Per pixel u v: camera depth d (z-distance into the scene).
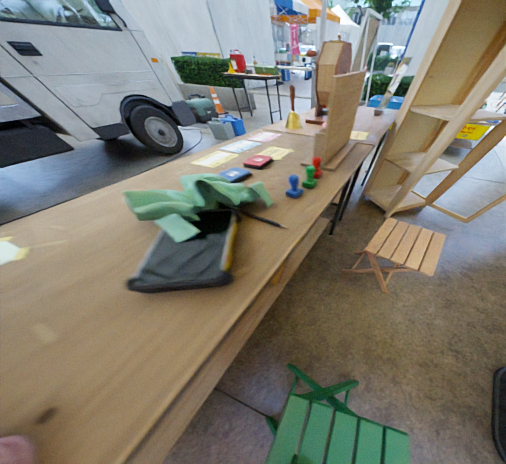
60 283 0.258
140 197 0.263
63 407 0.170
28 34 1.069
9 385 0.180
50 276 0.265
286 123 0.811
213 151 0.607
